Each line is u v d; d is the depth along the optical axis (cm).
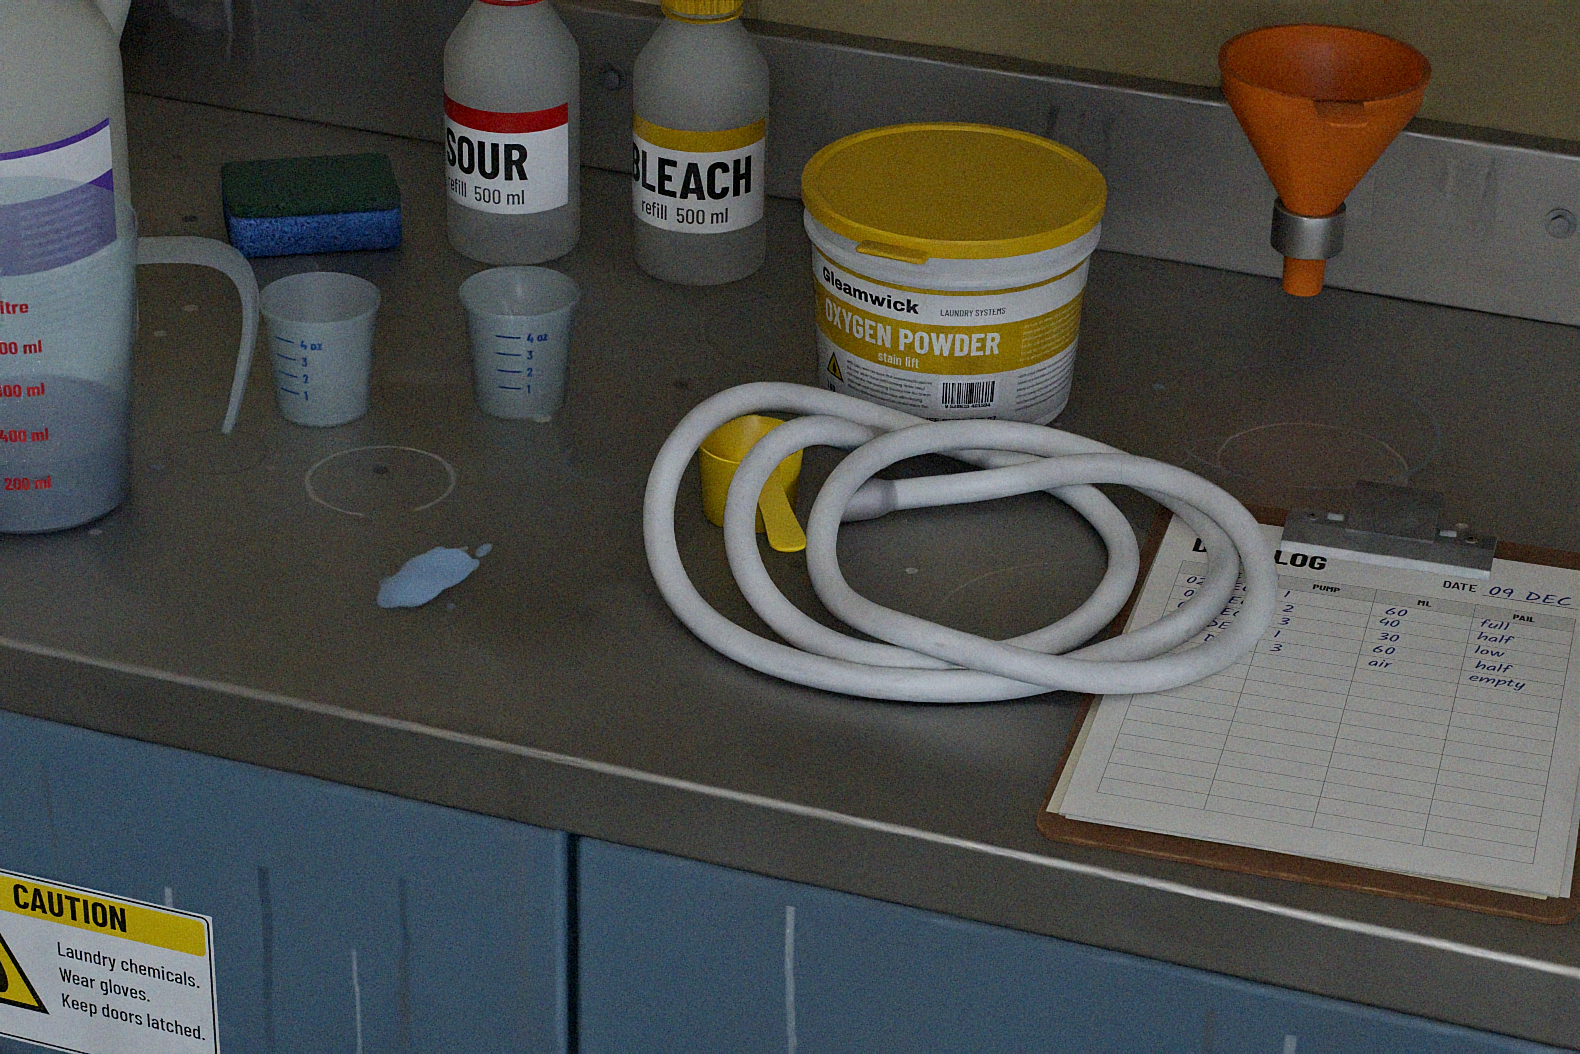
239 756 167.8
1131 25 205.3
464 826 165.8
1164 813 158.1
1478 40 199.1
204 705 167.1
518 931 167.5
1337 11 200.9
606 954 166.4
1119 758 161.8
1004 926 158.2
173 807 171.0
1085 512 180.8
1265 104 188.2
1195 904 154.2
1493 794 160.0
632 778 161.0
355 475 184.1
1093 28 206.1
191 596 173.2
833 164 189.6
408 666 168.1
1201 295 204.9
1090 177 188.7
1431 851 156.0
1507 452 189.3
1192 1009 157.2
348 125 222.5
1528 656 170.3
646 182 202.3
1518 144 199.0
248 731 167.0
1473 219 201.4
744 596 170.8
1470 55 199.6
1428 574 176.8
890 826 157.8
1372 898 153.7
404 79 219.7
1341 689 167.4
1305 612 173.4
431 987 170.8
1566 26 197.1
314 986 173.1
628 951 165.9
